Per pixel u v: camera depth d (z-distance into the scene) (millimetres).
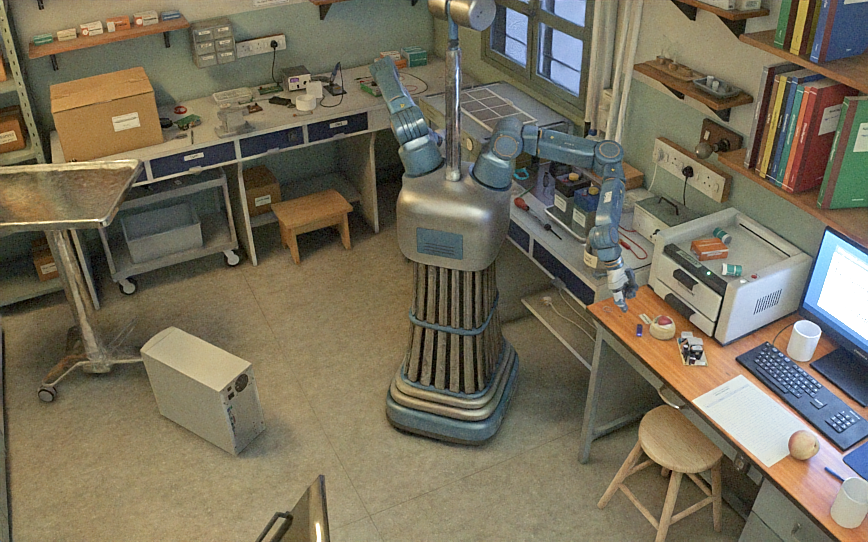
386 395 3012
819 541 1767
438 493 2748
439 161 2598
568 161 2430
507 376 3028
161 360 2845
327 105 3817
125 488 2753
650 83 2853
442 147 3027
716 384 2123
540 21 3357
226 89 4024
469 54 4108
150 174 3449
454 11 2214
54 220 2642
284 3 3934
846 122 1847
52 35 3458
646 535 2558
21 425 3019
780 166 2082
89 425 3031
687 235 2425
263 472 2835
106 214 2637
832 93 1933
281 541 2073
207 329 3576
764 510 1939
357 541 2570
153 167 3440
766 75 2039
